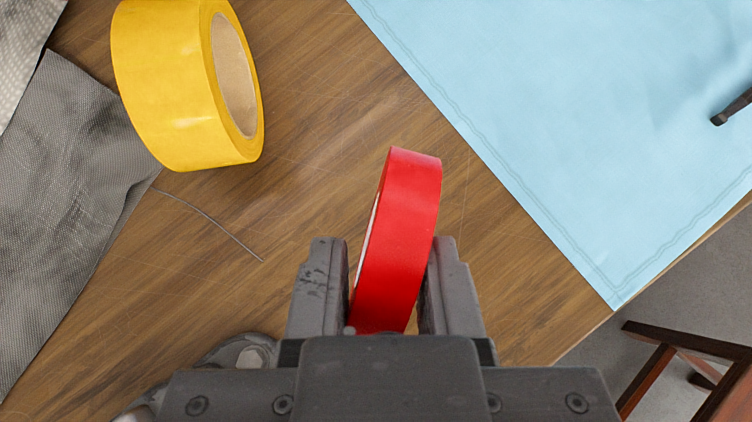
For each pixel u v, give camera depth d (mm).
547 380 98
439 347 79
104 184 349
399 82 355
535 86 348
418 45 358
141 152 357
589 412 92
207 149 278
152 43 248
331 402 71
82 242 350
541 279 330
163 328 340
